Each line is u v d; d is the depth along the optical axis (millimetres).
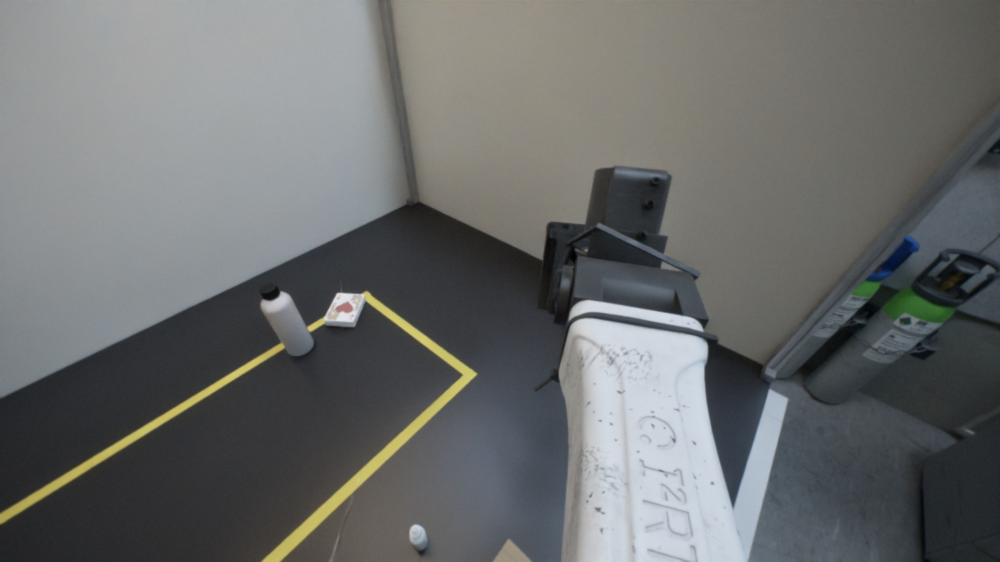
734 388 646
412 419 604
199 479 534
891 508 1229
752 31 462
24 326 622
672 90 553
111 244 661
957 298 1133
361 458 556
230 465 549
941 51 377
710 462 117
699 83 526
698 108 543
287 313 635
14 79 506
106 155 606
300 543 473
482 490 521
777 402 628
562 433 584
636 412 129
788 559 1124
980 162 1038
